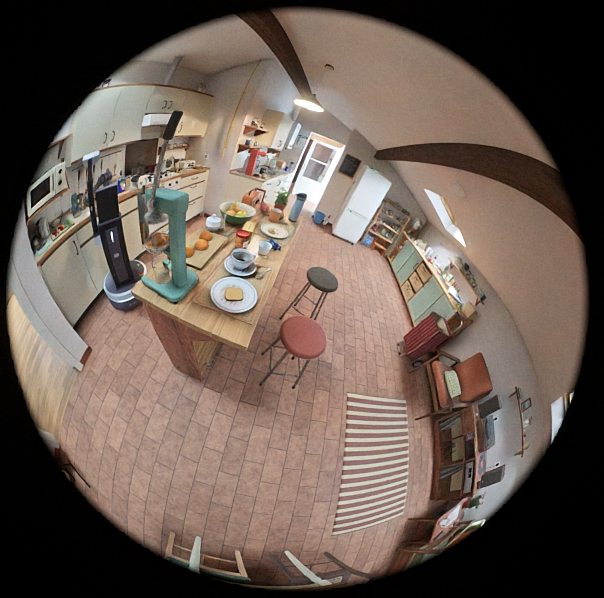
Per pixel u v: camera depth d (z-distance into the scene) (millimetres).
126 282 1146
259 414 1202
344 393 1568
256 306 721
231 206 1070
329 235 3958
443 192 1684
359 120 2054
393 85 585
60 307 535
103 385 735
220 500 609
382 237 4112
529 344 751
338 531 541
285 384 1452
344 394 1560
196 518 402
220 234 972
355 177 3502
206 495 599
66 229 449
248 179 2259
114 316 1131
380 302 2864
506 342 1195
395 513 657
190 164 1910
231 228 1054
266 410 1243
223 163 2093
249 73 1010
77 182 468
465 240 1967
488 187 680
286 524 574
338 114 2521
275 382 1434
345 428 1319
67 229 461
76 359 601
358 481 957
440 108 456
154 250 480
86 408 501
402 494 839
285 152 3699
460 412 1247
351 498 823
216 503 577
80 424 361
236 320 650
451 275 2546
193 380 1177
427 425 1518
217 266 795
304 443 1140
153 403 907
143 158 1231
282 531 512
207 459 815
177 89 658
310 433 1213
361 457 1137
